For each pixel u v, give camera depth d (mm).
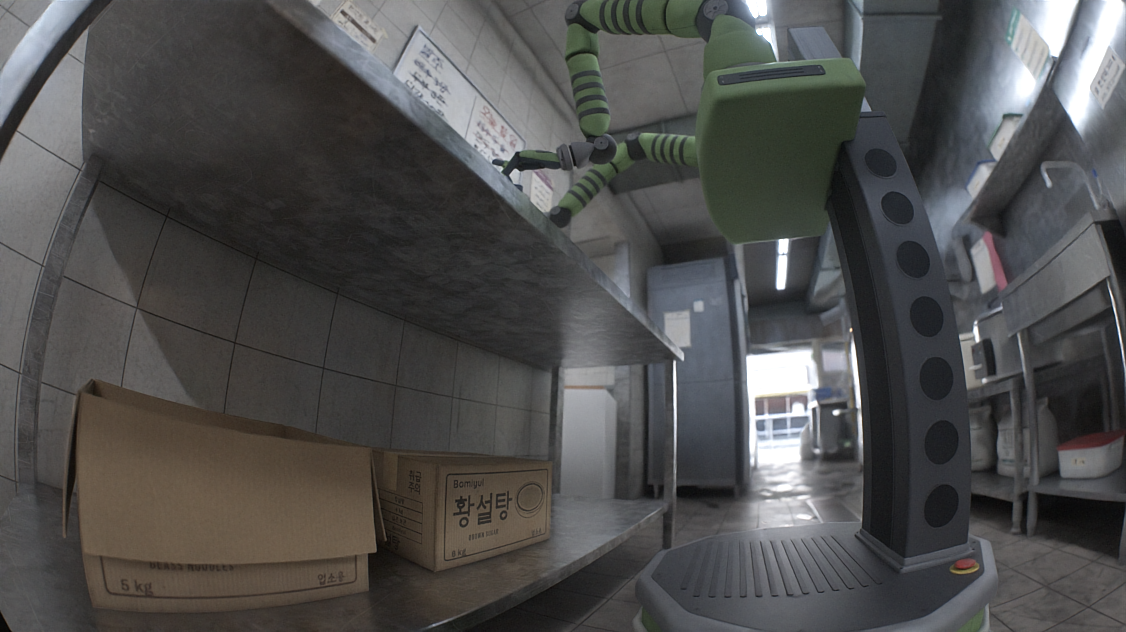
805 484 2875
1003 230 1235
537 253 714
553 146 2223
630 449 2821
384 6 1062
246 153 402
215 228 588
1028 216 998
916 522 363
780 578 447
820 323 5546
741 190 762
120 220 397
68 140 247
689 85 2293
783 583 426
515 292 908
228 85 286
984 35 891
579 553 749
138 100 246
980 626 196
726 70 550
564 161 868
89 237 330
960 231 1739
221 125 341
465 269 790
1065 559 278
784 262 4543
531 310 1031
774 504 2204
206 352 579
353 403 925
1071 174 622
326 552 359
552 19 1874
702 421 2851
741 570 508
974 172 1220
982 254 1503
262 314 719
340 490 416
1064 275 474
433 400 1198
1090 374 592
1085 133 322
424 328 1207
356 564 416
